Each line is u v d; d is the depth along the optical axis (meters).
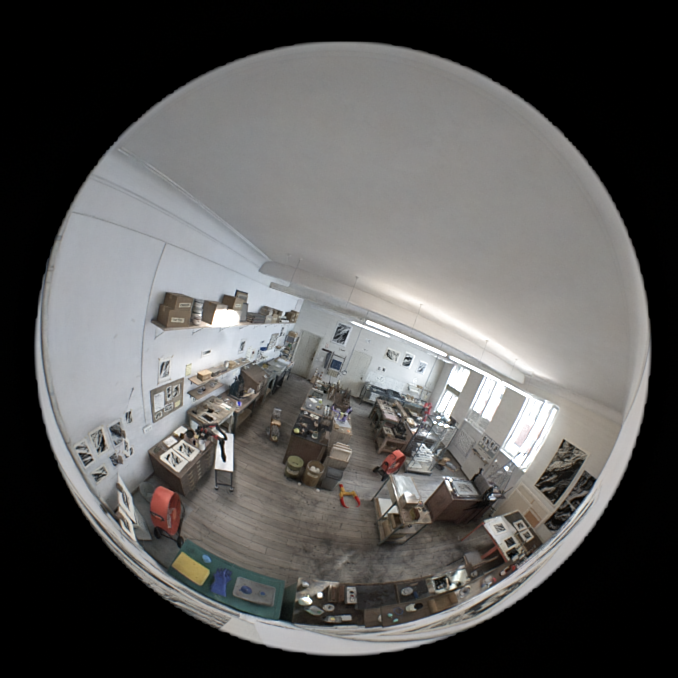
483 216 0.573
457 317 2.519
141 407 1.392
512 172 0.248
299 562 1.403
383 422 5.710
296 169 0.707
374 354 8.988
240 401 3.811
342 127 0.372
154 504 0.799
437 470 4.809
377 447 5.409
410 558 1.697
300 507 2.509
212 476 2.282
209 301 2.275
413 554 1.789
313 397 5.251
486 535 1.964
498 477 3.377
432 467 4.941
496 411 4.708
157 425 1.724
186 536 0.958
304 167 0.682
